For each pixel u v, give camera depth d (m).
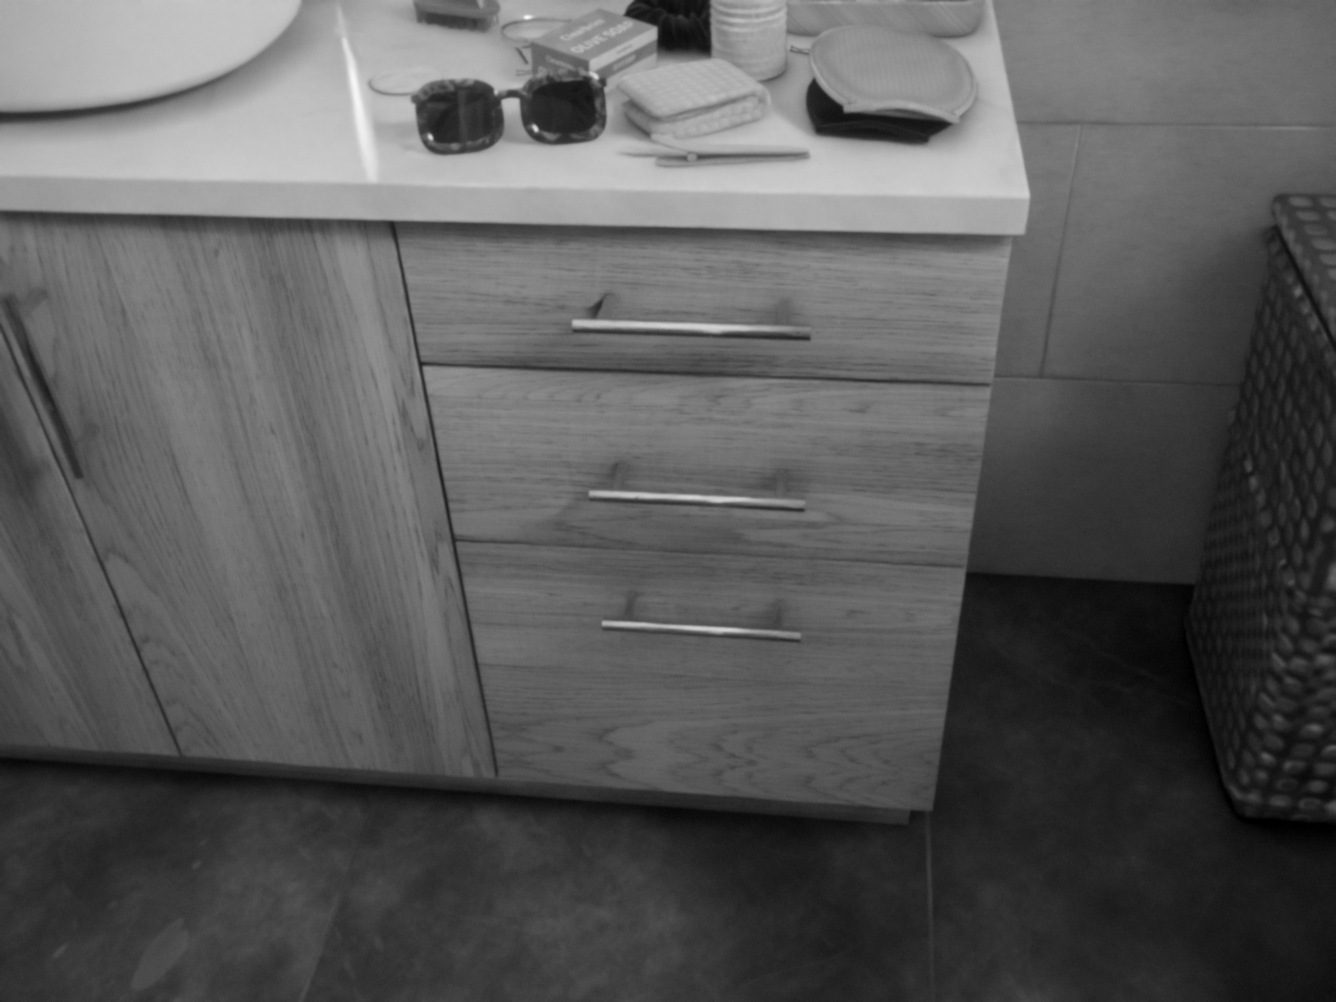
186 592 1.204
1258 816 1.371
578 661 1.199
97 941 1.312
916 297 0.920
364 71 1.060
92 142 0.967
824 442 1.009
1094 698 1.514
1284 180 1.311
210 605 1.211
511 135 0.951
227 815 1.428
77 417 1.085
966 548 1.059
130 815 1.433
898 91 0.912
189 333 1.017
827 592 1.107
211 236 0.959
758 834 1.383
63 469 1.124
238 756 1.351
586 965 1.271
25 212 0.965
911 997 1.233
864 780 1.255
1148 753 1.449
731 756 1.257
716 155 0.904
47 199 0.938
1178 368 1.460
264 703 1.291
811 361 0.964
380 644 1.217
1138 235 1.366
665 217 0.888
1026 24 1.246
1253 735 1.306
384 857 1.377
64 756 1.489
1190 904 1.300
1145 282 1.399
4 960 1.300
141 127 0.986
